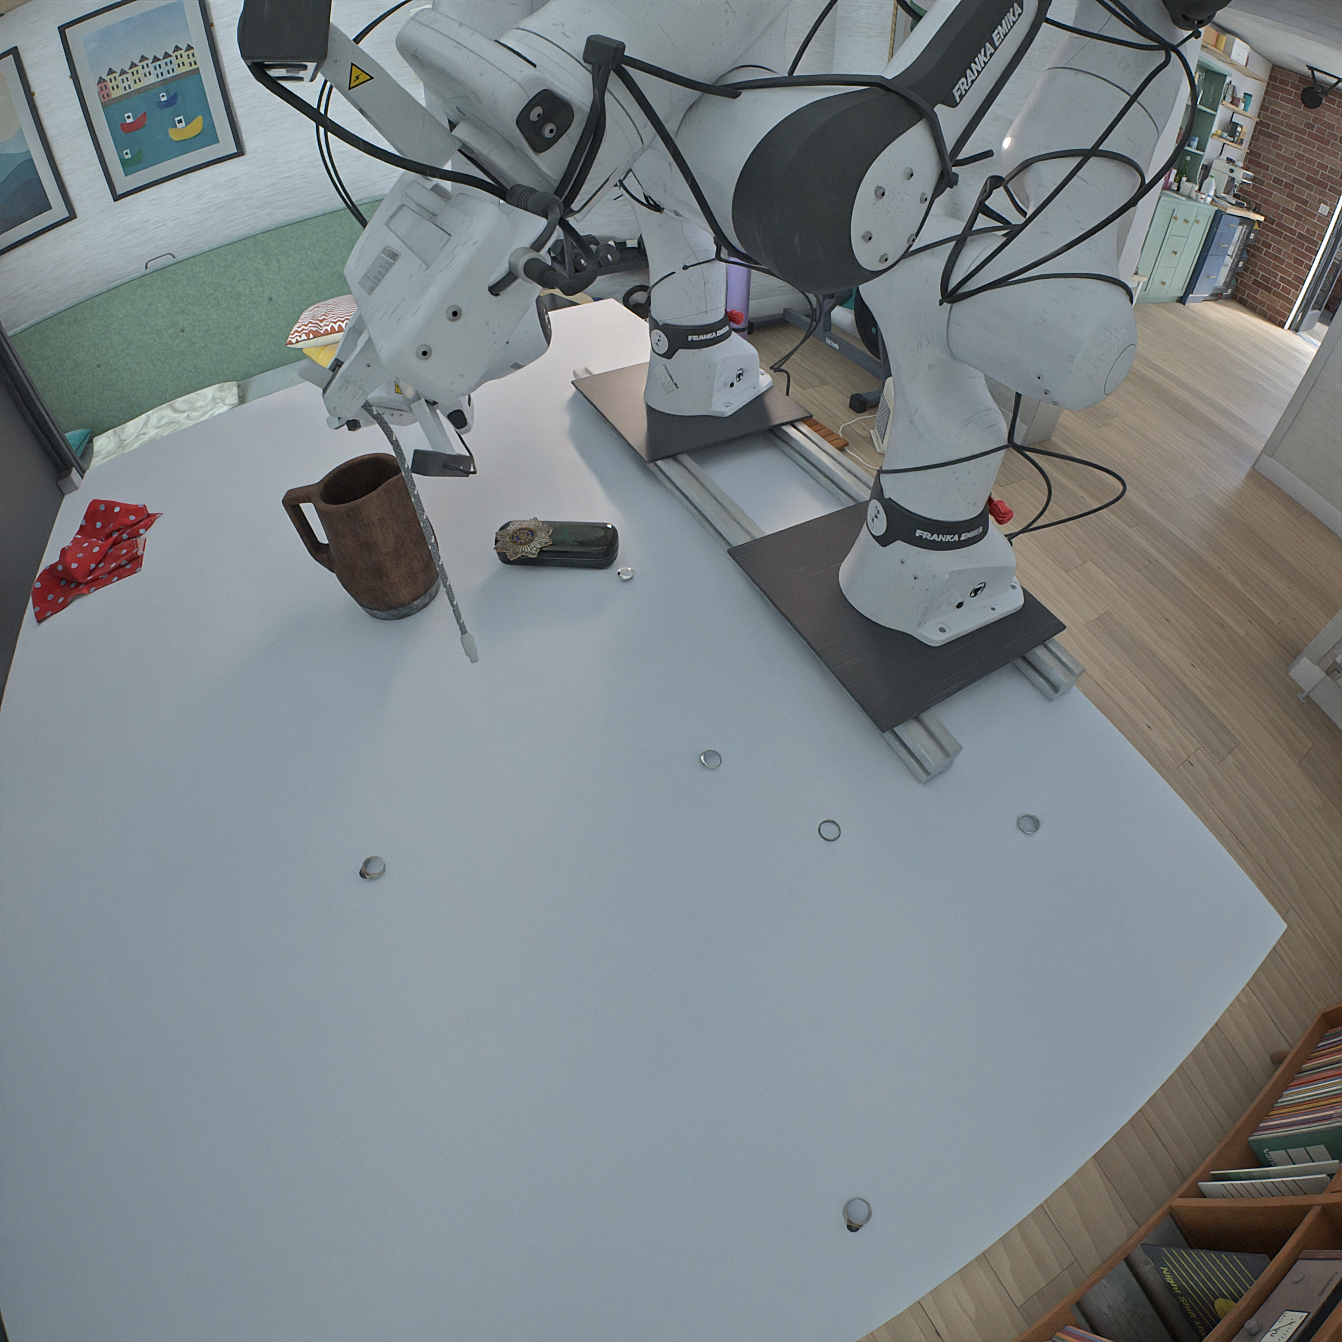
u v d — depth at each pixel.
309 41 0.147
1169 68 0.292
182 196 1.722
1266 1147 0.731
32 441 0.918
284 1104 0.423
